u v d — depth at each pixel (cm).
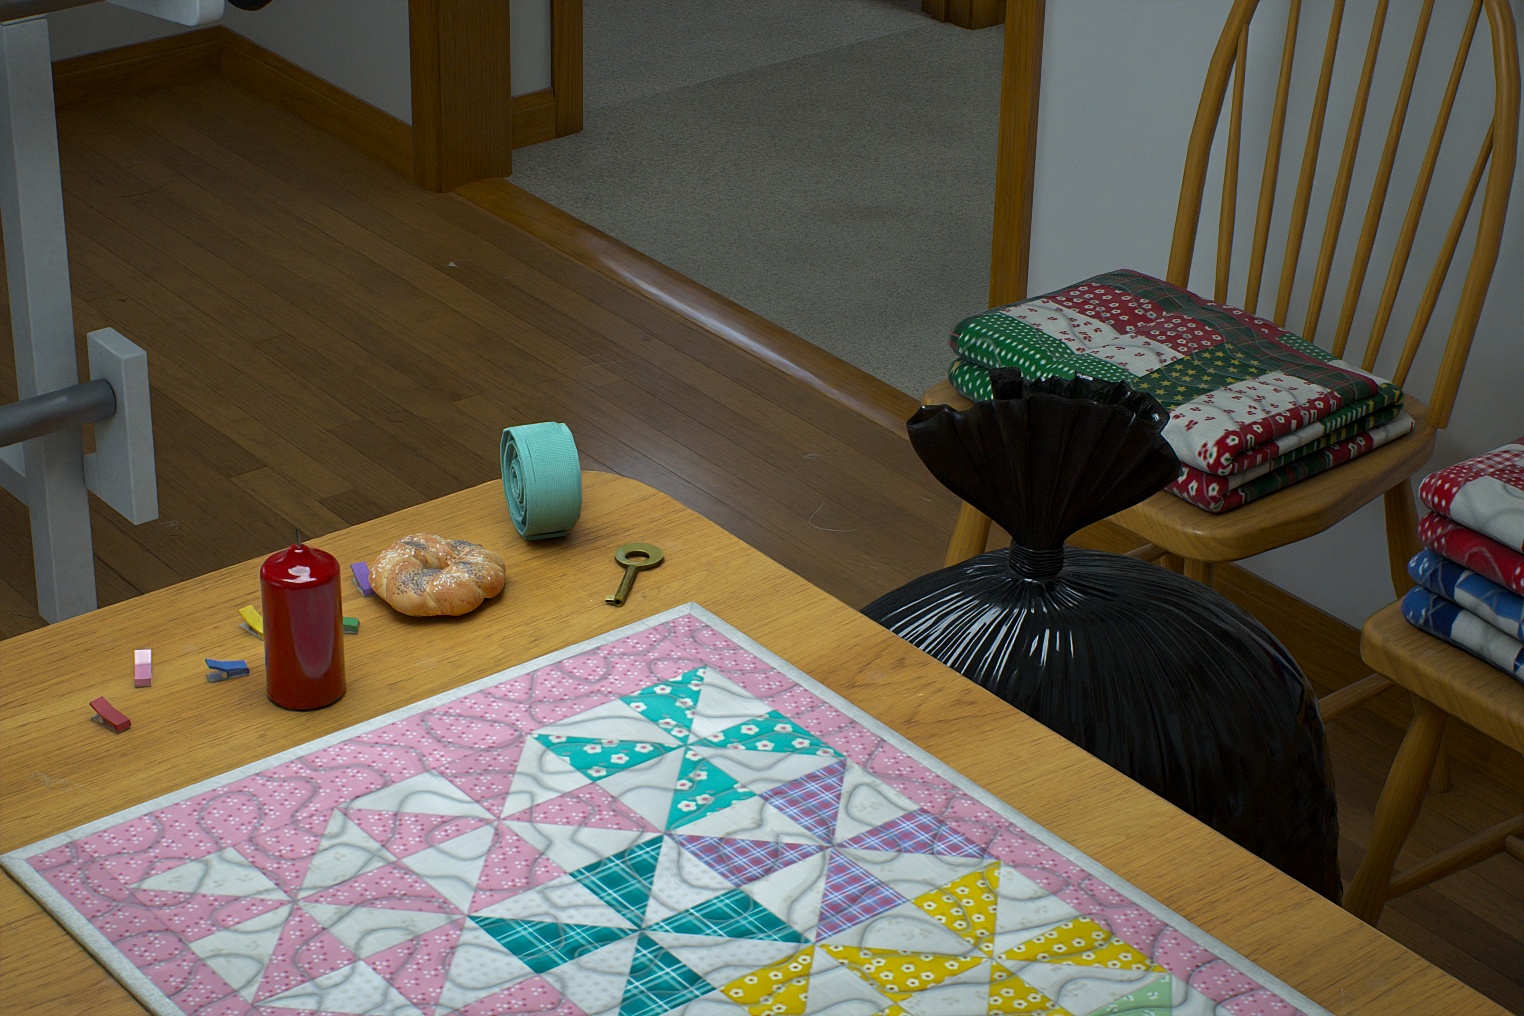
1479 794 342.6
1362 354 344.8
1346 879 327.8
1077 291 327.3
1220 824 260.4
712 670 211.8
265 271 458.1
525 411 419.8
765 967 182.6
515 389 425.6
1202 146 336.1
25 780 199.0
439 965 182.1
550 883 189.5
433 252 465.5
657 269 460.4
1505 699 272.1
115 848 191.8
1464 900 324.9
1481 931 320.2
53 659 212.0
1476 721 273.4
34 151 335.1
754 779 200.1
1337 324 346.4
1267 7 341.7
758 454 410.2
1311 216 345.0
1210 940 185.9
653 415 419.6
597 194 486.4
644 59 539.8
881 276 461.3
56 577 357.1
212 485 399.3
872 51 545.8
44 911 186.7
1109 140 366.7
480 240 469.8
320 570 203.8
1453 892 326.2
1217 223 356.6
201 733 204.3
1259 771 261.1
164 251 463.7
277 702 207.1
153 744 203.0
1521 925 321.3
